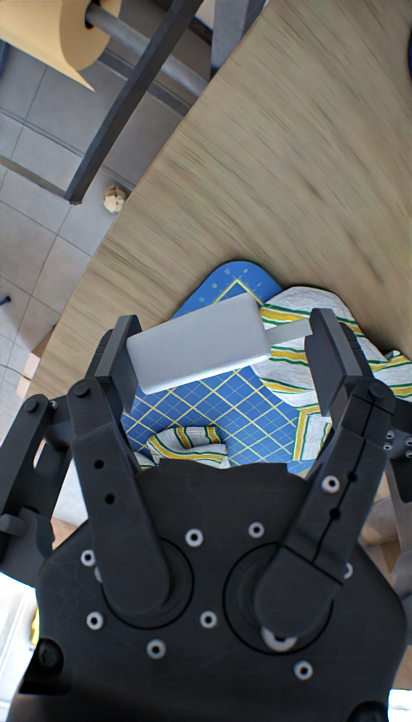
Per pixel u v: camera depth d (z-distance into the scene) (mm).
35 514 69
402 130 69
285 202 111
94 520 51
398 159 78
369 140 77
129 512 50
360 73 60
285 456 247
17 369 1459
